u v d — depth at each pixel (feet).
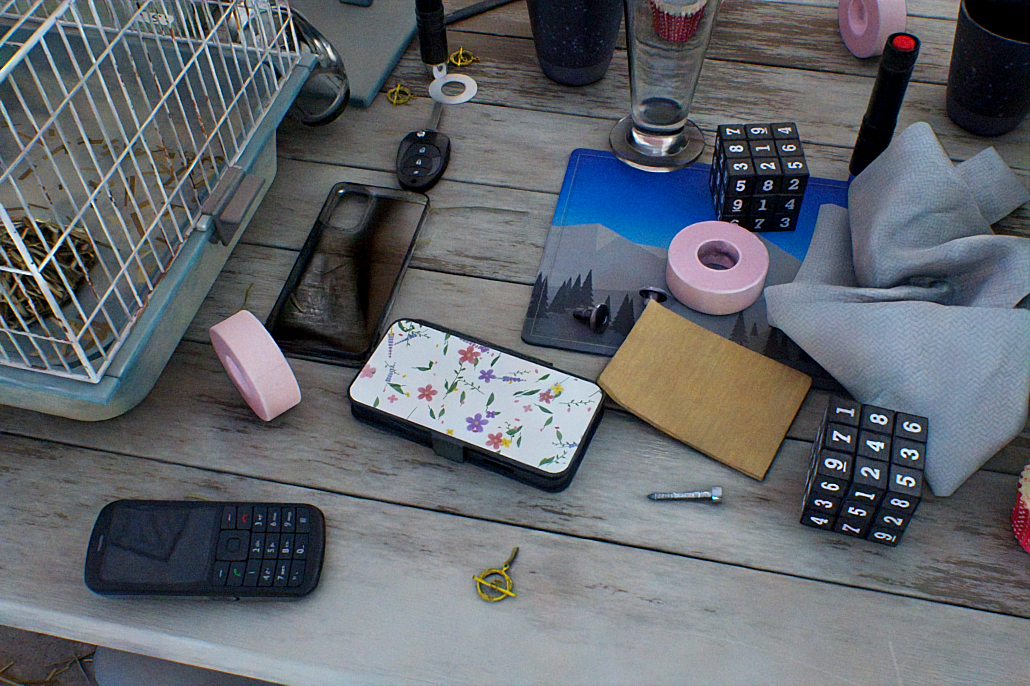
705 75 2.967
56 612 1.986
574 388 2.206
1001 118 2.702
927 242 2.263
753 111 2.864
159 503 2.031
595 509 2.101
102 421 2.262
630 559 2.027
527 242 2.571
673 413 2.208
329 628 1.952
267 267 2.537
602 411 2.240
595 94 2.924
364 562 2.036
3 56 2.782
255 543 1.999
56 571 2.038
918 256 2.141
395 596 1.990
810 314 2.140
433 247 2.567
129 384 2.190
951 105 2.773
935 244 2.272
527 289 2.474
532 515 2.095
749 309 2.408
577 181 2.689
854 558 2.022
